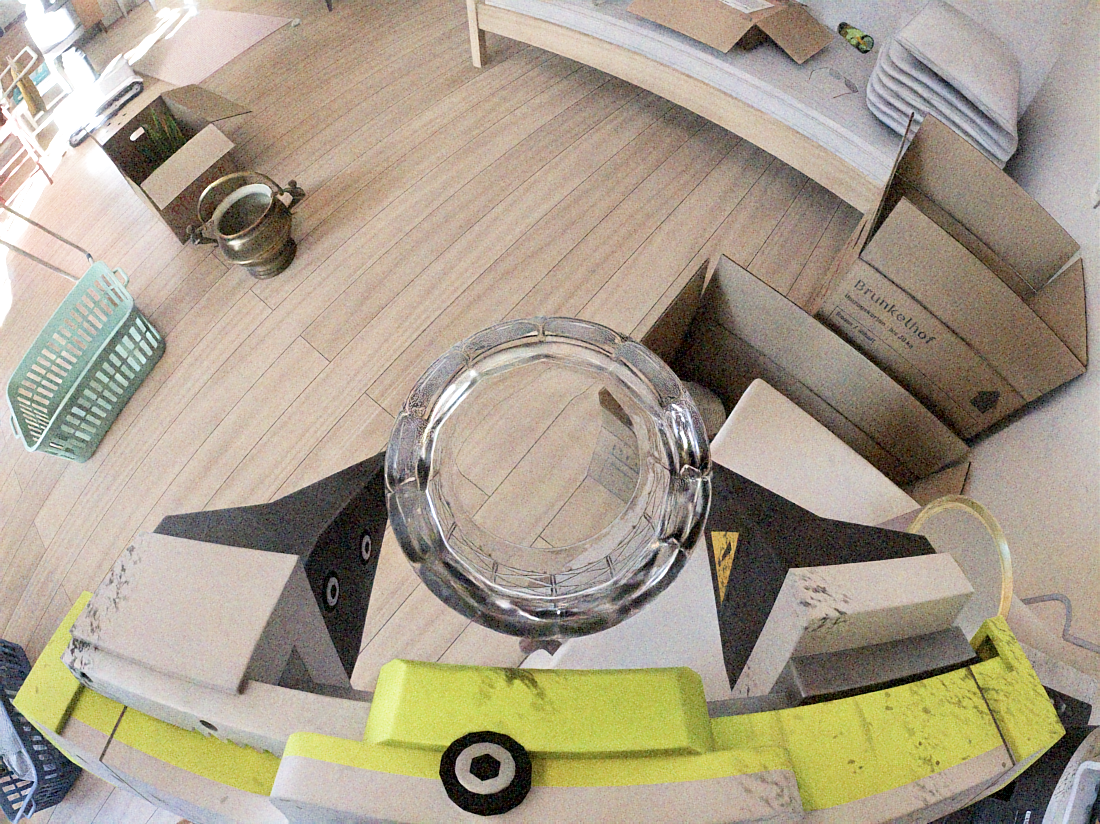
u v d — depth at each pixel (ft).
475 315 4.625
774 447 0.907
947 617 0.235
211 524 0.288
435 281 4.766
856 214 5.187
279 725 0.176
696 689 0.166
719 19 4.111
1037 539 1.550
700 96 4.584
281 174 5.426
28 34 6.458
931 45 2.709
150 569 0.236
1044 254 2.080
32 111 2.636
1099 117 1.813
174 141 4.330
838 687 0.220
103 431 4.174
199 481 4.069
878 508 0.861
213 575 0.241
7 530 3.788
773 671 0.258
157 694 0.174
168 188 4.173
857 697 0.216
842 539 0.289
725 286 3.052
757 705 0.236
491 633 3.670
